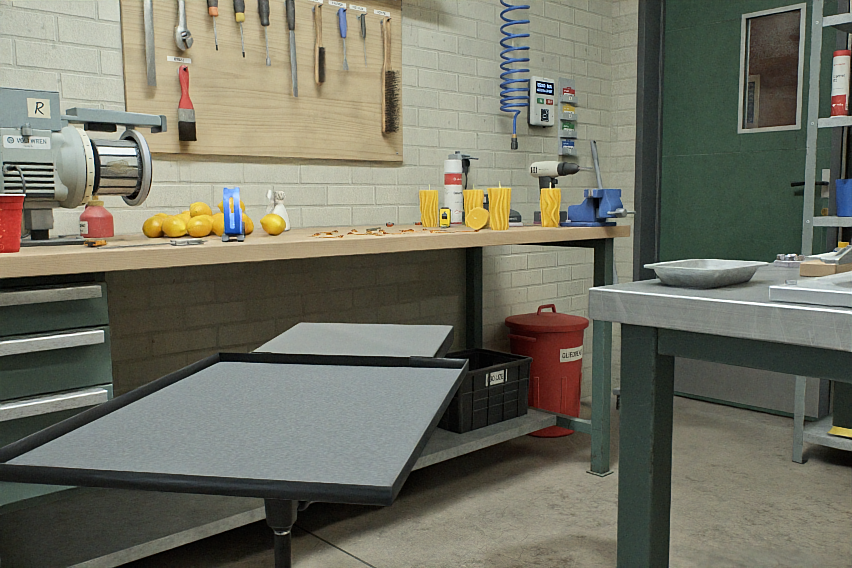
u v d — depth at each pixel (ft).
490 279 11.019
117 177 5.869
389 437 2.089
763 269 3.949
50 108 5.489
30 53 6.760
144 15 7.253
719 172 11.944
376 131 9.339
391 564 6.982
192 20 7.667
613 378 13.073
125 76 7.269
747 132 11.569
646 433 3.187
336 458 1.921
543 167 9.420
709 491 8.656
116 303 7.436
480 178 10.722
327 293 9.110
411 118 9.786
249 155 8.207
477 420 9.000
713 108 11.931
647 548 3.229
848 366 2.610
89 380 5.065
